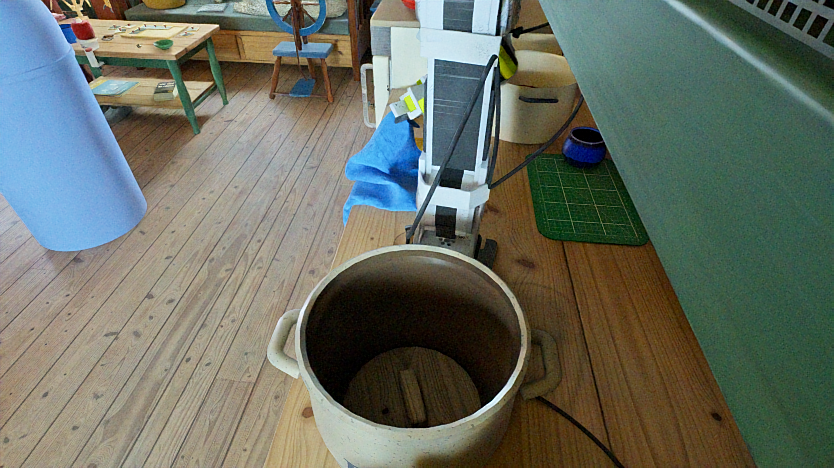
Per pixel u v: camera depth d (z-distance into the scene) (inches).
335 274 15.98
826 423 1.99
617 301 23.92
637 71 4.34
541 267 25.82
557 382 14.27
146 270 71.41
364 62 143.93
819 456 2.02
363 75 48.19
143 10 126.30
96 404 54.08
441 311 19.23
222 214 82.70
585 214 29.53
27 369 57.57
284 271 71.68
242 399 54.84
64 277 70.00
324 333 16.27
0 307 65.26
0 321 63.33
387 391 18.54
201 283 69.44
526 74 40.75
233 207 84.37
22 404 53.94
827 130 2.10
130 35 99.33
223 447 50.39
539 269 25.69
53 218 69.90
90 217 72.39
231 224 80.52
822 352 2.04
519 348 14.04
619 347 21.67
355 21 120.59
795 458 2.15
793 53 2.52
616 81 4.89
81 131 66.70
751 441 2.45
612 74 5.03
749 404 2.49
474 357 19.17
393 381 18.90
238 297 67.37
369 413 17.80
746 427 2.50
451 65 16.40
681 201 3.36
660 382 20.25
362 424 11.75
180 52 93.51
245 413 53.48
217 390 55.71
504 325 15.74
